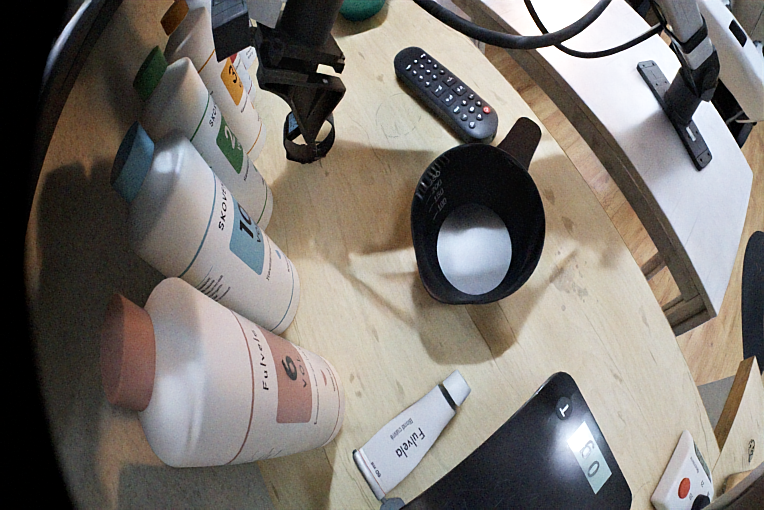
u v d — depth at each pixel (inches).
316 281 12.21
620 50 12.15
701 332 43.66
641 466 9.13
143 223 4.20
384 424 10.35
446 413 9.60
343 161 14.18
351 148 14.42
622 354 10.82
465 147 11.27
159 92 5.65
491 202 12.76
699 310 12.42
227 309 5.35
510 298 11.82
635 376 10.46
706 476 7.31
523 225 11.72
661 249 14.06
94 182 4.02
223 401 3.88
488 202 12.82
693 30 9.11
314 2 8.06
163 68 5.56
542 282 11.99
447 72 14.90
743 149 61.06
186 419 3.05
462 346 11.27
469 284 11.86
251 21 20.62
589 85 15.70
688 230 12.49
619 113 15.02
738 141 36.30
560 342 11.17
